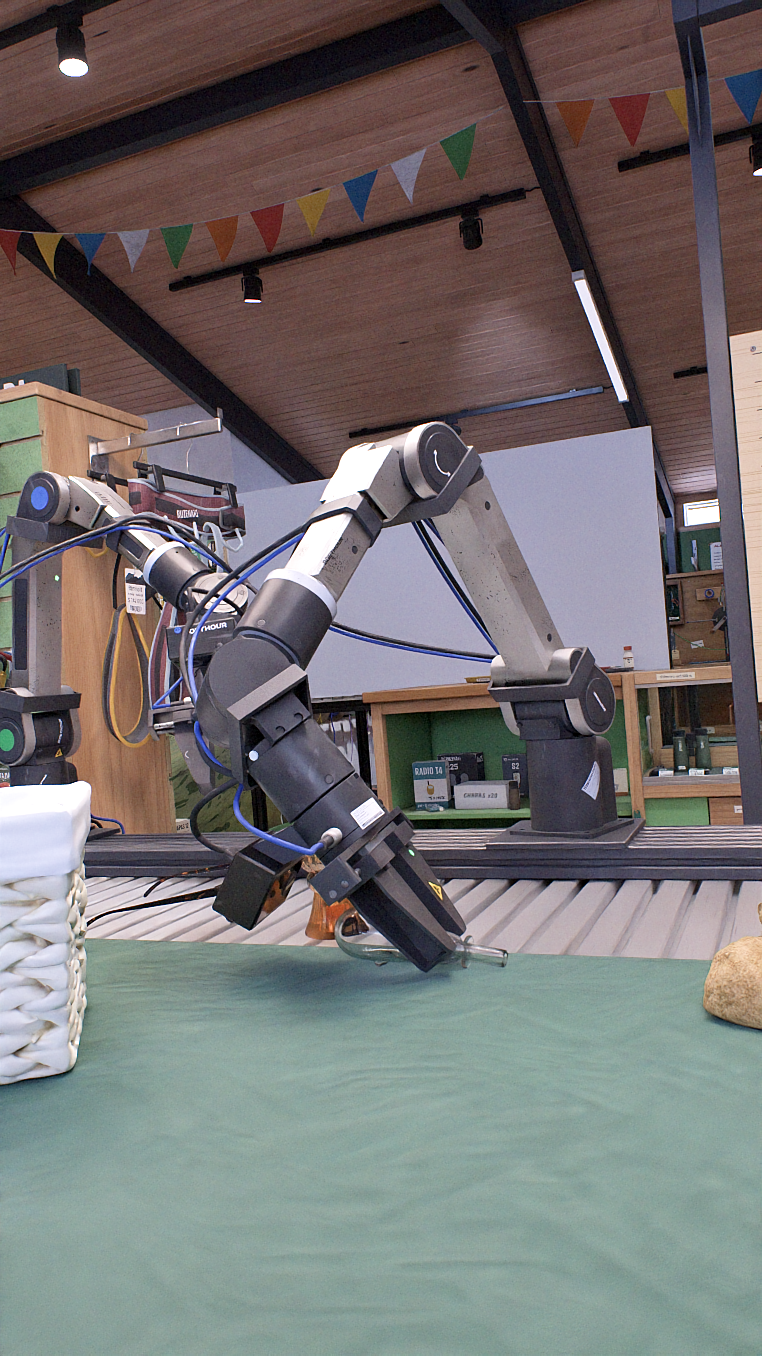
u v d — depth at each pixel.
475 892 0.883
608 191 4.609
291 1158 0.413
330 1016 0.584
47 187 4.673
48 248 4.292
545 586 3.963
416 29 3.705
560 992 0.594
